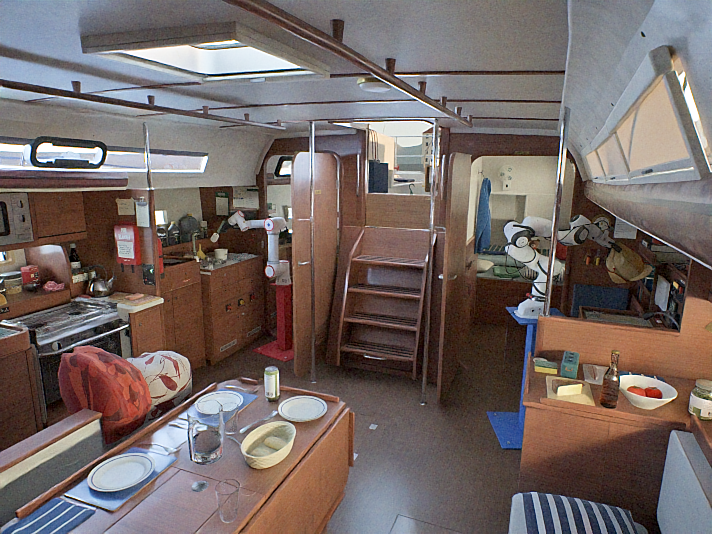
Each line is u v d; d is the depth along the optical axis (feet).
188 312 13.039
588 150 7.585
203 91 7.161
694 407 5.835
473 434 10.536
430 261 11.061
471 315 17.470
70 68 5.565
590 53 3.559
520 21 3.278
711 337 6.721
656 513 5.888
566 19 3.166
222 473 5.422
